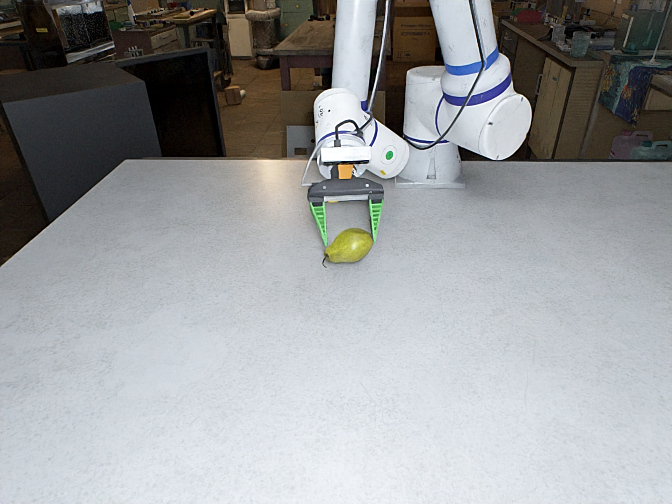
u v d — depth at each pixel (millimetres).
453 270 999
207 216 1219
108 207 1270
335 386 737
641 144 2400
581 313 876
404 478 608
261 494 592
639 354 786
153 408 707
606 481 600
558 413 689
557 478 605
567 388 728
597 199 1269
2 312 902
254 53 6894
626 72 2189
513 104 1076
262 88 5393
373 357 789
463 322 859
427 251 1063
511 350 798
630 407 696
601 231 1126
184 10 4740
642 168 1441
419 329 845
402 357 788
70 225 1189
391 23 6779
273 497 589
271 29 6112
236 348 811
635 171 1423
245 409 703
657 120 2686
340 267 1014
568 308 888
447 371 760
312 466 624
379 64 1015
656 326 843
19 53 5115
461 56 1000
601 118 2704
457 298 919
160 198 1312
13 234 2646
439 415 689
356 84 1045
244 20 6519
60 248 1096
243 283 970
